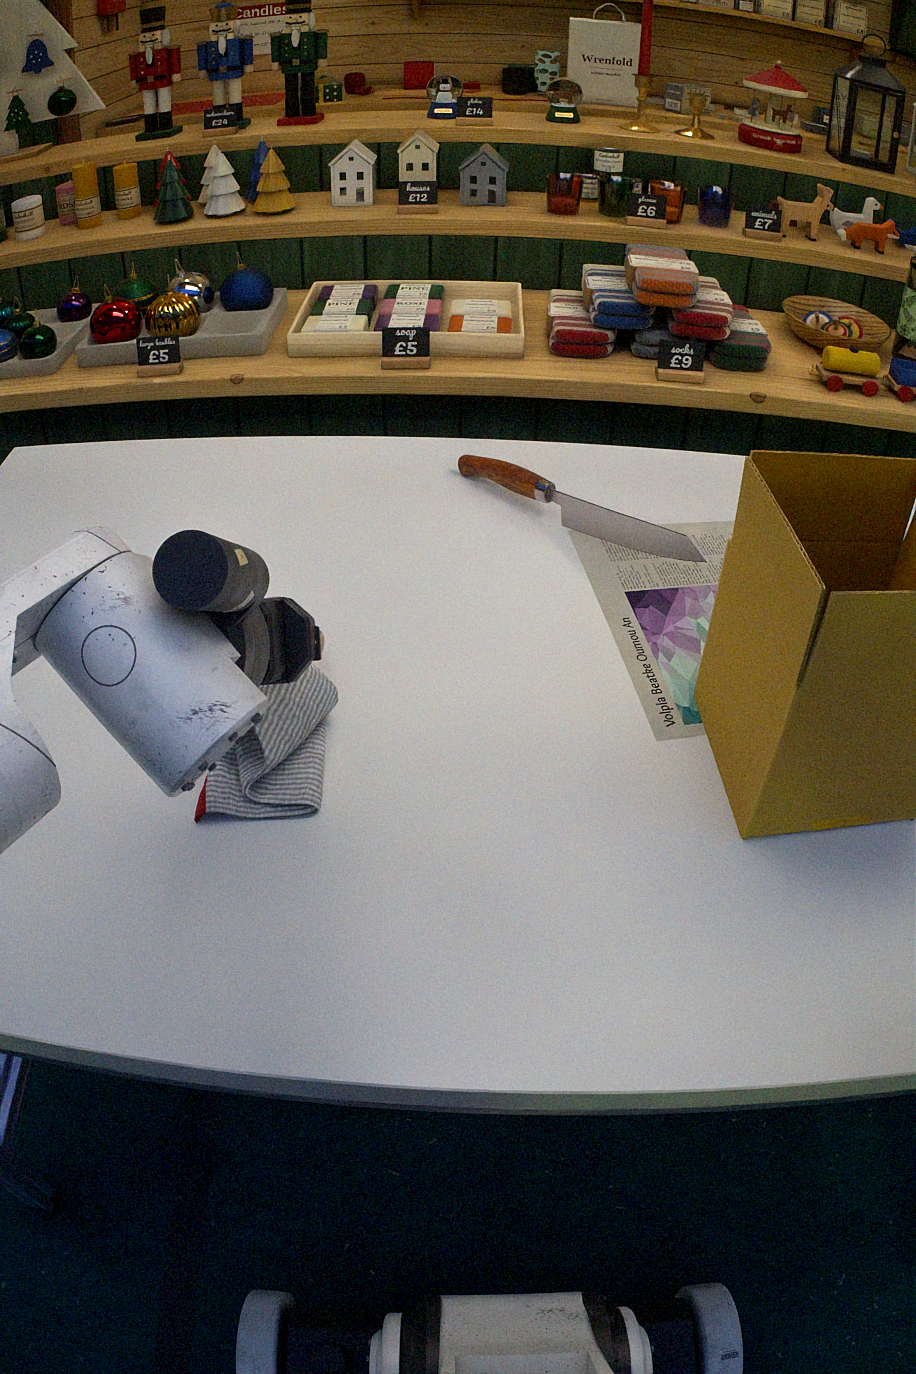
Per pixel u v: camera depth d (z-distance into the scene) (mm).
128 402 1197
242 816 689
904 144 2628
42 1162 1147
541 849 682
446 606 876
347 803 708
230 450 1083
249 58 1326
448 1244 1114
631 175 1383
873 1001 586
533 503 1004
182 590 388
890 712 601
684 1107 566
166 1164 1173
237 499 1004
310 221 1303
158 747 393
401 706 783
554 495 958
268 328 1208
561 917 640
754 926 634
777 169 1380
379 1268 1083
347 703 784
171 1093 1257
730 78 2699
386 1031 574
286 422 1226
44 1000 571
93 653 388
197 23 2556
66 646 389
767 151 1378
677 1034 574
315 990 594
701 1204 1152
